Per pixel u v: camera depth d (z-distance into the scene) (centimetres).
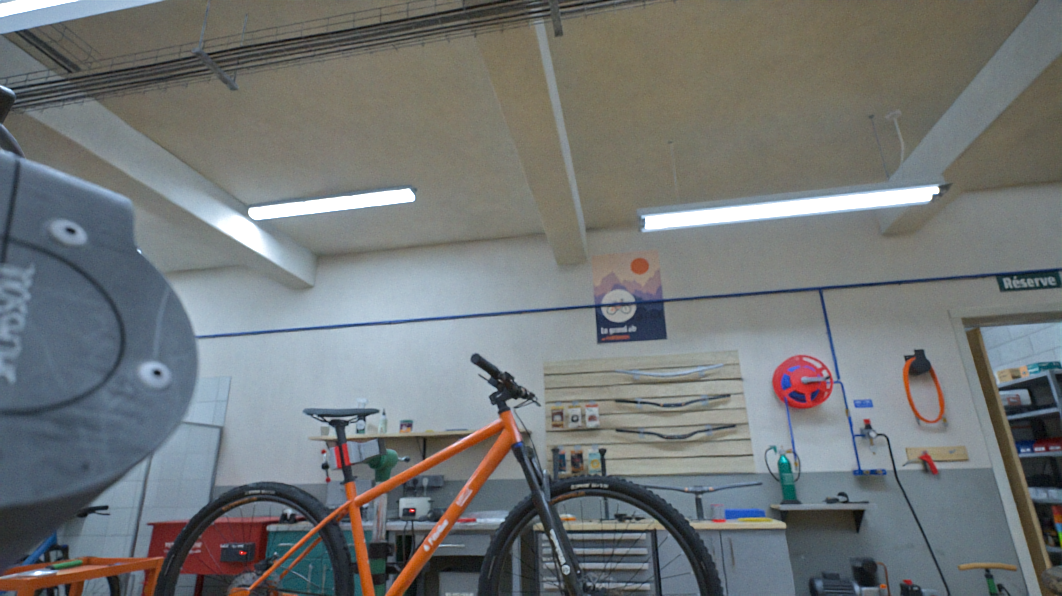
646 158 336.6
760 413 362.4
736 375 371.1
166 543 351.7
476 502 379.7
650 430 370.7
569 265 421.9
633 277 408.6
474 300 428.1
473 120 298.0
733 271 395.8
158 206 324.2
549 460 378.6
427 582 369.4
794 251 391.8
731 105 290.5
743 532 296.9
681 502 354.8
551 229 364.5
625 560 303.7
